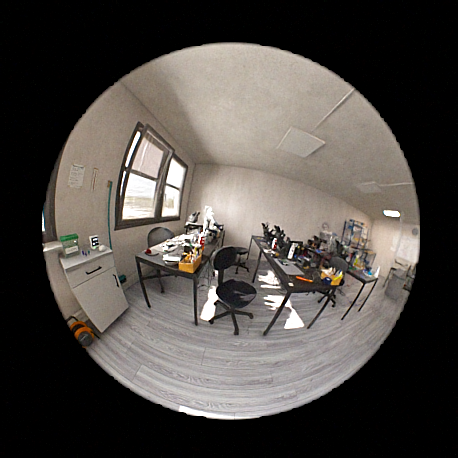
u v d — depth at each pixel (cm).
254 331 86.5
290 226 288.3
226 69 27.1
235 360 52.1
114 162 60.3
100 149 37.3
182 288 139.8
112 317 43.3
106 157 48.1
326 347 46.7
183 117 93.8
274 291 164.2
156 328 65.5
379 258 198.7
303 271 99.3
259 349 63.7
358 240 242.6
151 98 45.8
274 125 97.7
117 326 43.5
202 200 286.7
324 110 43.0
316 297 140.0
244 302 83.6
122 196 83.2
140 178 102.2
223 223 294.8
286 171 232.1
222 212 290.1
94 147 30.0
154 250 94.5
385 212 137.5
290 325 91.2
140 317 68.6
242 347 66.4
